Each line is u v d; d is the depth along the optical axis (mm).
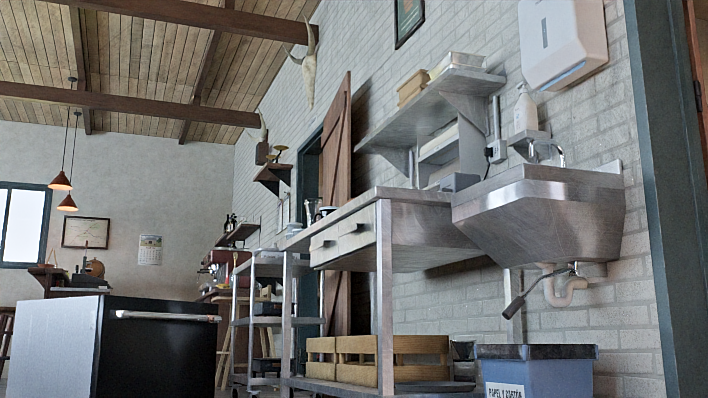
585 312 2016
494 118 2567
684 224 1794
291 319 3556
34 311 3265
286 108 6196
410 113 2868
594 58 1990
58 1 4644
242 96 7328
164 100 7445
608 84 2000
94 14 5524
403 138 3210
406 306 3268
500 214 1910
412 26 3421
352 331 3981
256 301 5581
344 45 4609
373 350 2443
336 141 4200
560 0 2052
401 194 2209
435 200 2252
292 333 5326
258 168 7304
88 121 7905
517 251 1986
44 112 7822
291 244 3203
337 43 4768
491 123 2633
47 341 3156
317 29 5290
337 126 4191
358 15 4364
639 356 1795
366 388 2392
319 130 5055
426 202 2266
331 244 2660
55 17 5573
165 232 8489
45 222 8006
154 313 3128
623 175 1906
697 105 1916
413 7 3461
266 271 3907
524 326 2310
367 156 3980
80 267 8027
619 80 1959
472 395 2151
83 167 8302
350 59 4447
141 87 7073
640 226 1832
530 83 2218
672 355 1687
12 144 8061
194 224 8646
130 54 6281
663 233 1759
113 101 6744
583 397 1824
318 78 5202
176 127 8358
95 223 8193
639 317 1807
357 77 4278
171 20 4914
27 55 6299
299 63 5497
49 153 8193
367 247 2406
